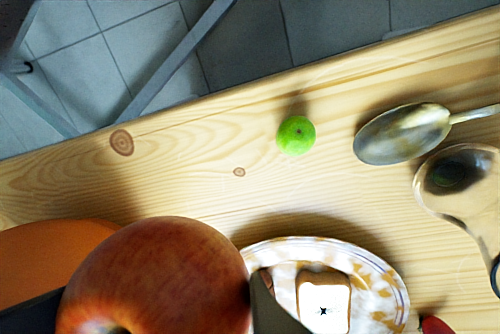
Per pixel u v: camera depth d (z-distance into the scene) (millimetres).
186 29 824
